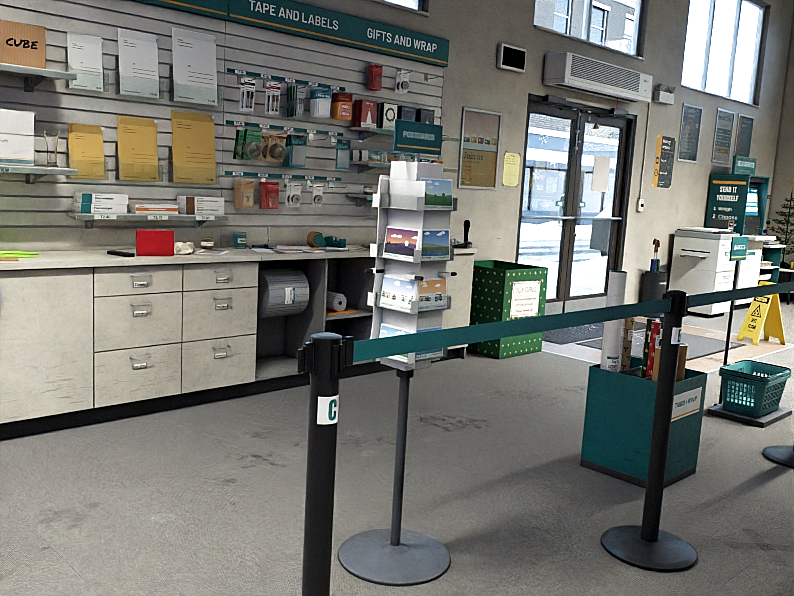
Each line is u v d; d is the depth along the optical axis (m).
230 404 4.375
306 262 4.925
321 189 5.044
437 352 2.583
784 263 10.265
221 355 4.314
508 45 6.262
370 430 4.057
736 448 4.099
